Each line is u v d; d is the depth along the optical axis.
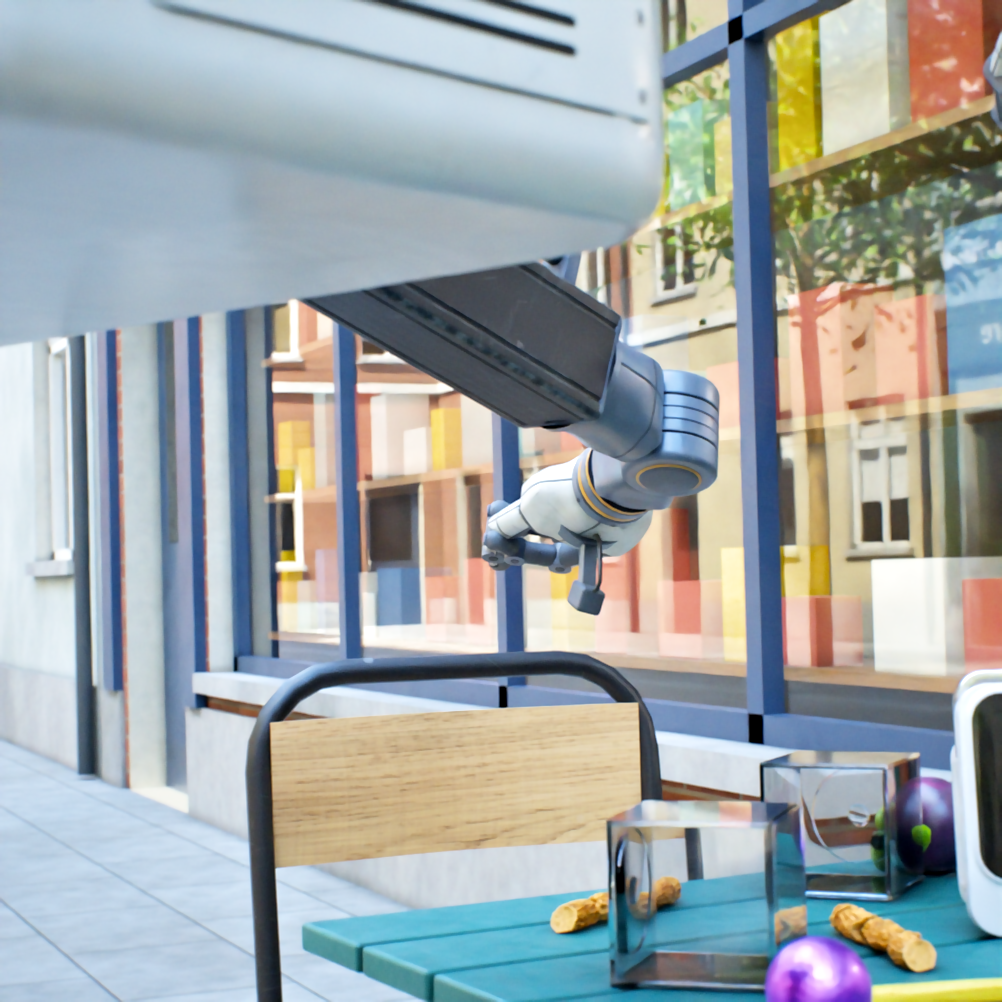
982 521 4.158
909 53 3.730
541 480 1.394
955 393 3.614
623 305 5.650
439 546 6.965
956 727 1.039
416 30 0.500
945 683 3.586
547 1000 0.906
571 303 1.191
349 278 0.675
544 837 1.765
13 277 0.653
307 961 4.739
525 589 5.390
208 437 7.452
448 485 6.294
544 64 0.537
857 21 3.887
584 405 1.196
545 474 1.395
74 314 0.749
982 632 3.550
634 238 4.713
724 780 3.819
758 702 3.971
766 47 4.923
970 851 1.022
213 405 7.464
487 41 0.520
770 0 3.896
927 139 3.678
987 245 3.523
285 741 1.672
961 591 3.671
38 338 0.821
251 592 9.357
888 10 3.802
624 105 0.562
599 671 1.784
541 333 1.171
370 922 1.112
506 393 1.196
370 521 7.614
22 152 0.462
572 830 1.771
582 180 0.554
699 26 5.230
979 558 3.689
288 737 1.674
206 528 7.444
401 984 0.999
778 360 4.280
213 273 0.656
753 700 3.989
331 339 6.708
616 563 4.870
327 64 0.479
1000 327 3.492
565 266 1.225
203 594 7.474
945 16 3.627
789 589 4.280
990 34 3.536
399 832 1.720
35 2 0.417
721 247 4.884
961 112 3.522
